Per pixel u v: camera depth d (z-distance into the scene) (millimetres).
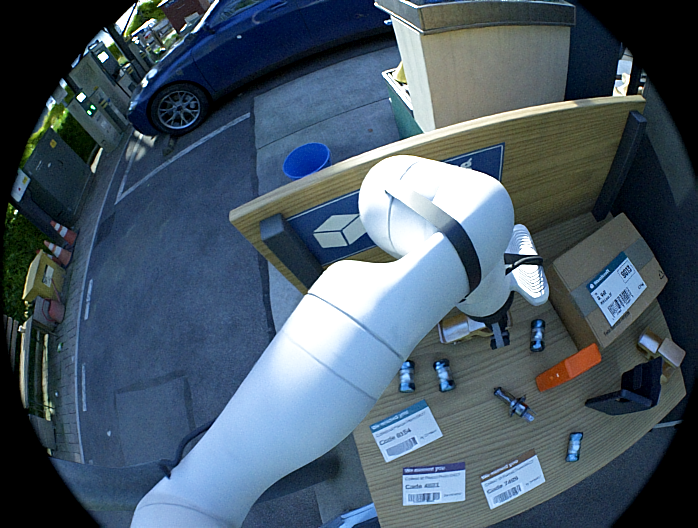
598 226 556
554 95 666
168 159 2861
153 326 1944
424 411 516
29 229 2802
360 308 164
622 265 426
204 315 1853
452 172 184
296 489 923
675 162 301
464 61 565
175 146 2944
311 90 2616
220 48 2246
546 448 426
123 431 1660
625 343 447
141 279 2182
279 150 2313
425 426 504
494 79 615
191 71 2335
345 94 2442
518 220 531
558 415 444
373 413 538
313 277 463
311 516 1222
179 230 2264
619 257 433
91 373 1971
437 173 187
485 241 172
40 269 2326
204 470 175
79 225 3161
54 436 1841
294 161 1913
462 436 481
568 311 469
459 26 466
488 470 442
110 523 1332
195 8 5570
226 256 1997
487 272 196
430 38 506
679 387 352
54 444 1755
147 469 437
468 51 541
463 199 169
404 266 166
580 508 885
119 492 329
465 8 425
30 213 2454
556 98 676
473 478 443
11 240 2389
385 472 487
